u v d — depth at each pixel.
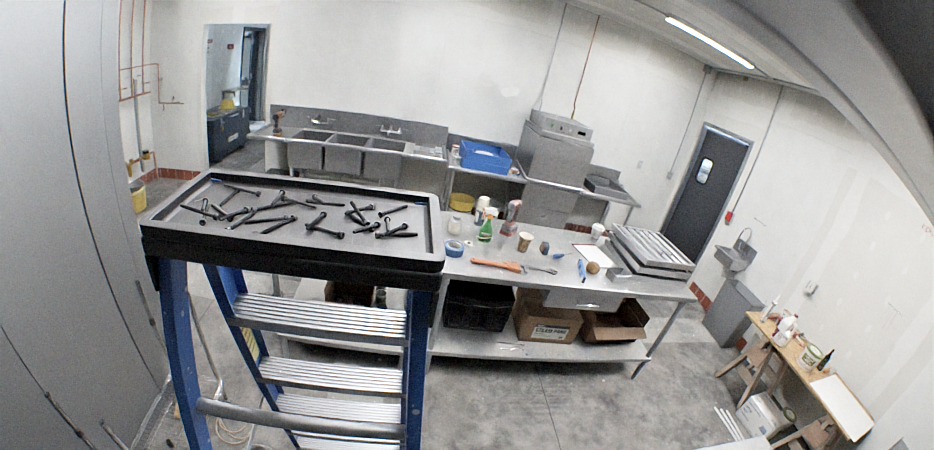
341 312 0.677
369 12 3.256
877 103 0.066
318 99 3.687
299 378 0.821
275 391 1.014
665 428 2.194
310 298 2.325
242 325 0.595
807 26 0.057
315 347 2.275
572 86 3.882
